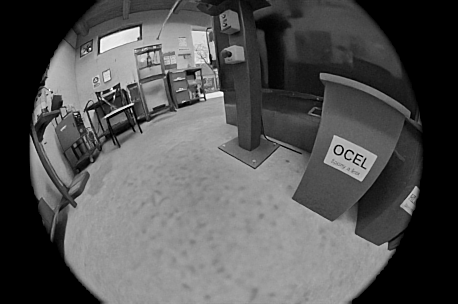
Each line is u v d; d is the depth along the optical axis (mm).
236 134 863
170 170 577
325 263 117
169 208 376
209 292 124
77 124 482
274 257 200
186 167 588
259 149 641
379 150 77
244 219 328
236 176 503
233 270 186
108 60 925
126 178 533
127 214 326
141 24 951
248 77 413
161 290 101
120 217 303
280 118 638
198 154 686
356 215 183
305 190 293
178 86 2067
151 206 380
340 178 183
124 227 268
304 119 519
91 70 707
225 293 122
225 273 179
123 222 287
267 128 753
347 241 131
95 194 383
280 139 708
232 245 255
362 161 122
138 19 754
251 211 350
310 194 280
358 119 110
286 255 195
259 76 448
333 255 124
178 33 1652
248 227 300
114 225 259
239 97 508
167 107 2118
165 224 315
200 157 657
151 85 1964
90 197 348
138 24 896
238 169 540
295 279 118
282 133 675
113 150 963
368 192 170
